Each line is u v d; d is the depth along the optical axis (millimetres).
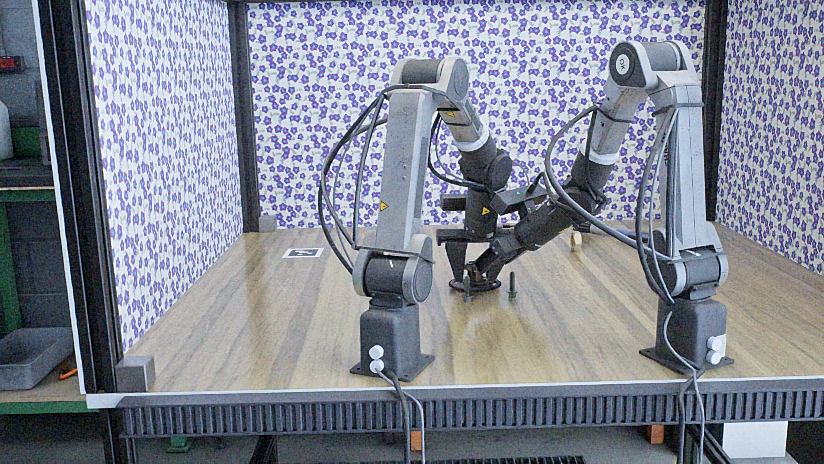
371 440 2414
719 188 1879
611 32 1850
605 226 967
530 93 1880
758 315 1205
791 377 973
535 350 1083
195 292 1407
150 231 1232
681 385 946
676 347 1013
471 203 1294
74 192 923
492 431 2452
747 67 1705
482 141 1191
